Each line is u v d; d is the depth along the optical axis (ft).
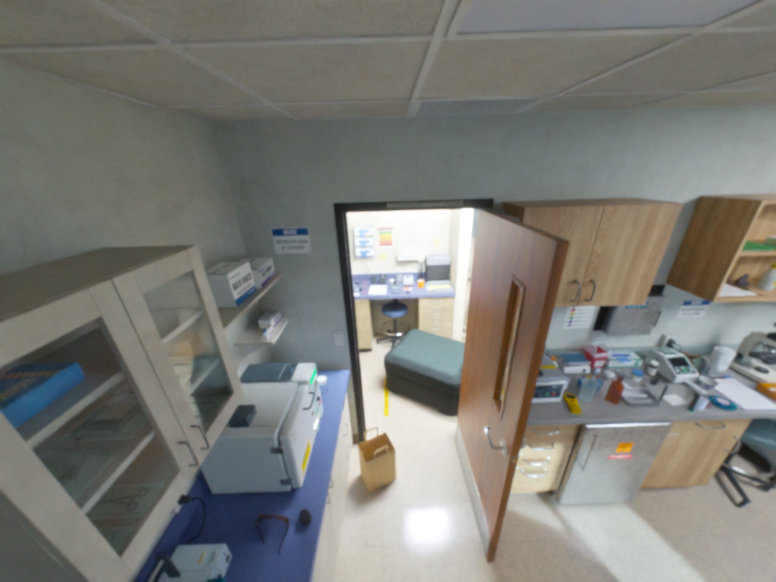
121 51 2.174
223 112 4.388
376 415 9.525
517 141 5.335
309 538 3.911
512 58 2.551
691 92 3.938
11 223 2.337
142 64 2.436
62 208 2.706
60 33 1.881
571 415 5.667
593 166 5.536
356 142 5.301
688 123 5.255
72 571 1.834
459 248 10.642
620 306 6.499
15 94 2.388
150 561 3.468
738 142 5.400
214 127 5.152
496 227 4.780
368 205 5.737
